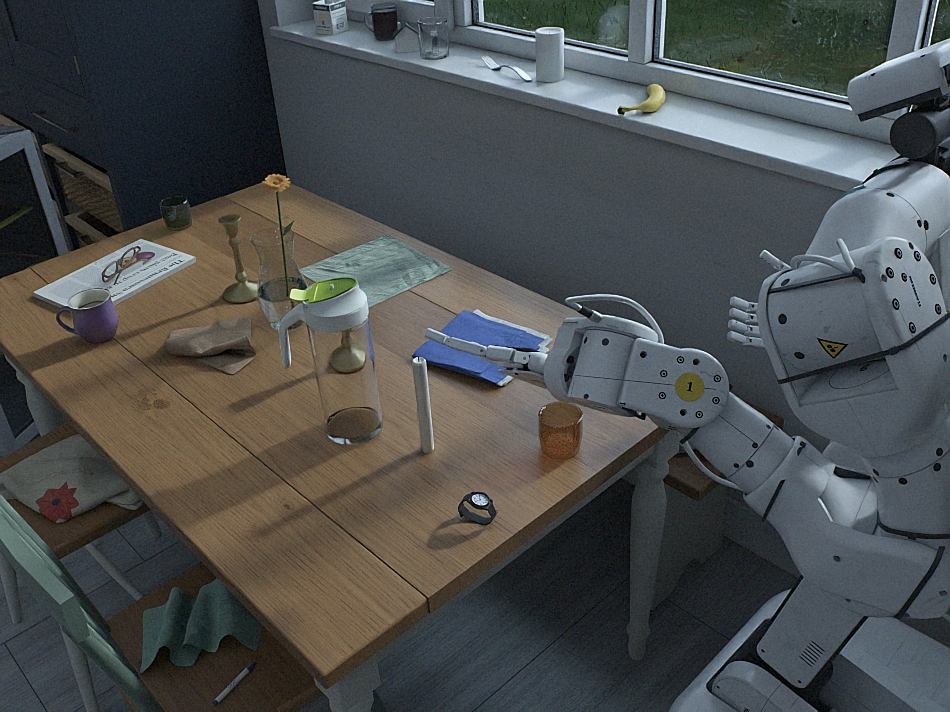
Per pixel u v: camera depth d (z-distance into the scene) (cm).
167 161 282.3
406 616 115.2
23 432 267.7
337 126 279.6
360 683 122.5
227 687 141.1
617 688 190.3
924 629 190.9
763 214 179.9
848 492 92.1
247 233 212.8
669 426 96.5
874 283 76.4
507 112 221.7
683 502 196.2
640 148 196.0
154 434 149.1
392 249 201.3
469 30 245.8
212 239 211.1
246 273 185.7
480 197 243.0
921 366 76.9
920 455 81.2
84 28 249.4
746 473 93.1
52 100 285.2
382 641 113.5
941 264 90.1
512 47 236.7
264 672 144.3
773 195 176.4
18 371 202.5
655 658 196.1
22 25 280.2
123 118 267.2
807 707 135.0
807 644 130.6
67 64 262.1
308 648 111.1
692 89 201.5
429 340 166.1
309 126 291.6
